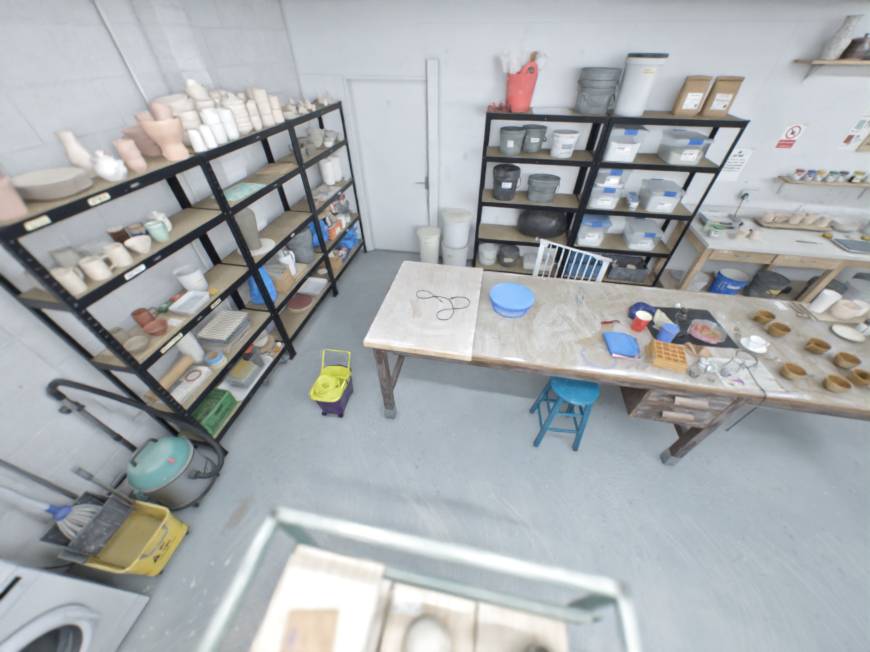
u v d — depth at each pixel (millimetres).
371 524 2011
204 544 1933
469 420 2556
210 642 595
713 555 1889
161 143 1682
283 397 2721
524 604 814
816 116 2779
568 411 2509
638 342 1942
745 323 2069
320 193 3461
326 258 3445
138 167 1567
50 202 1306
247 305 2745
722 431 2482
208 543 1937
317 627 771
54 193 1295
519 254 3926
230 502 2107
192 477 1923
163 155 1734
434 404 2668
